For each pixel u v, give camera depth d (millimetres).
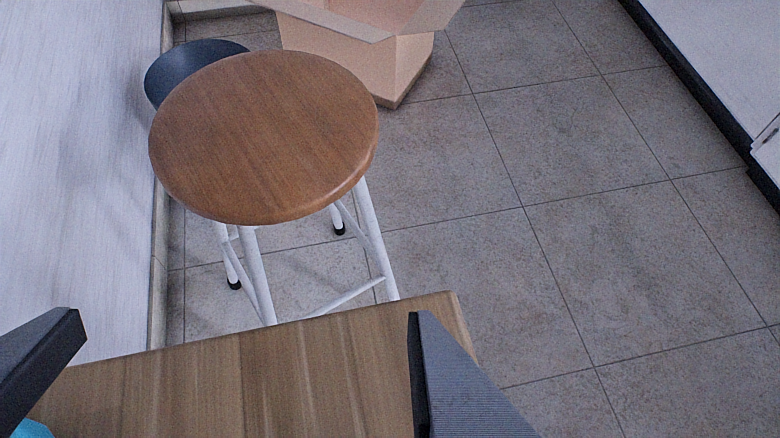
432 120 1511
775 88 1244
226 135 640
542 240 1285
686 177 1408
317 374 200
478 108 1543
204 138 637
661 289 1215
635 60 1681
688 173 1416
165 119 654
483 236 1288
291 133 644
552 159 1435
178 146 628
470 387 87
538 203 1350
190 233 1277
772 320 1175
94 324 835
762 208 1354
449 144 1459
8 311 626
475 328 1151
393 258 1248
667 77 1637
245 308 1168
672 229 1311
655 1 1596
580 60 1676
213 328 1140
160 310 1122
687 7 1472
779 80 1229
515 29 1761
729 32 1346
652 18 1706
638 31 1767
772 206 1356
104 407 191
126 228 1040
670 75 1643
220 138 637
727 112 1470
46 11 864
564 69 1649
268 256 1244
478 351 1122
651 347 1134
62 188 811
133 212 1093
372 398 195
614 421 1045
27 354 94
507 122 1513
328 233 1284
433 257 1252
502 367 1103
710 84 1440
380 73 1435
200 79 696
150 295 1095
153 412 191
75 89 921
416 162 1420
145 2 1477
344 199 1344
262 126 650
